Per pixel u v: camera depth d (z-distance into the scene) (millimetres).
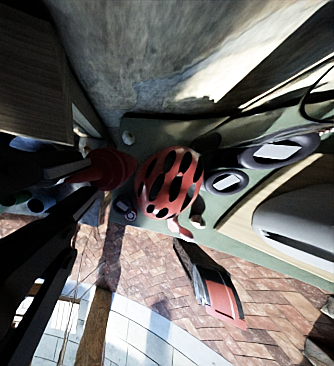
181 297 1549
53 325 1316
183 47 162
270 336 1431
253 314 1412
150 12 142
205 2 138
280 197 270
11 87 180
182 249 1101
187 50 165
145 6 139
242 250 330
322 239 237
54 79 167
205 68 183
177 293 1549
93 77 215
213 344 1588
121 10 144
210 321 1535
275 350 1452
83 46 177
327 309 1267
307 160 258
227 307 886
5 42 169
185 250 1053
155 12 141
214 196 305
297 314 1332
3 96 185
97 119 314
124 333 1855
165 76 194
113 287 1742
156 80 202
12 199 485
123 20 148
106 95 248
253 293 1359
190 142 283
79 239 1654
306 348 1385
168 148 224
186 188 195
